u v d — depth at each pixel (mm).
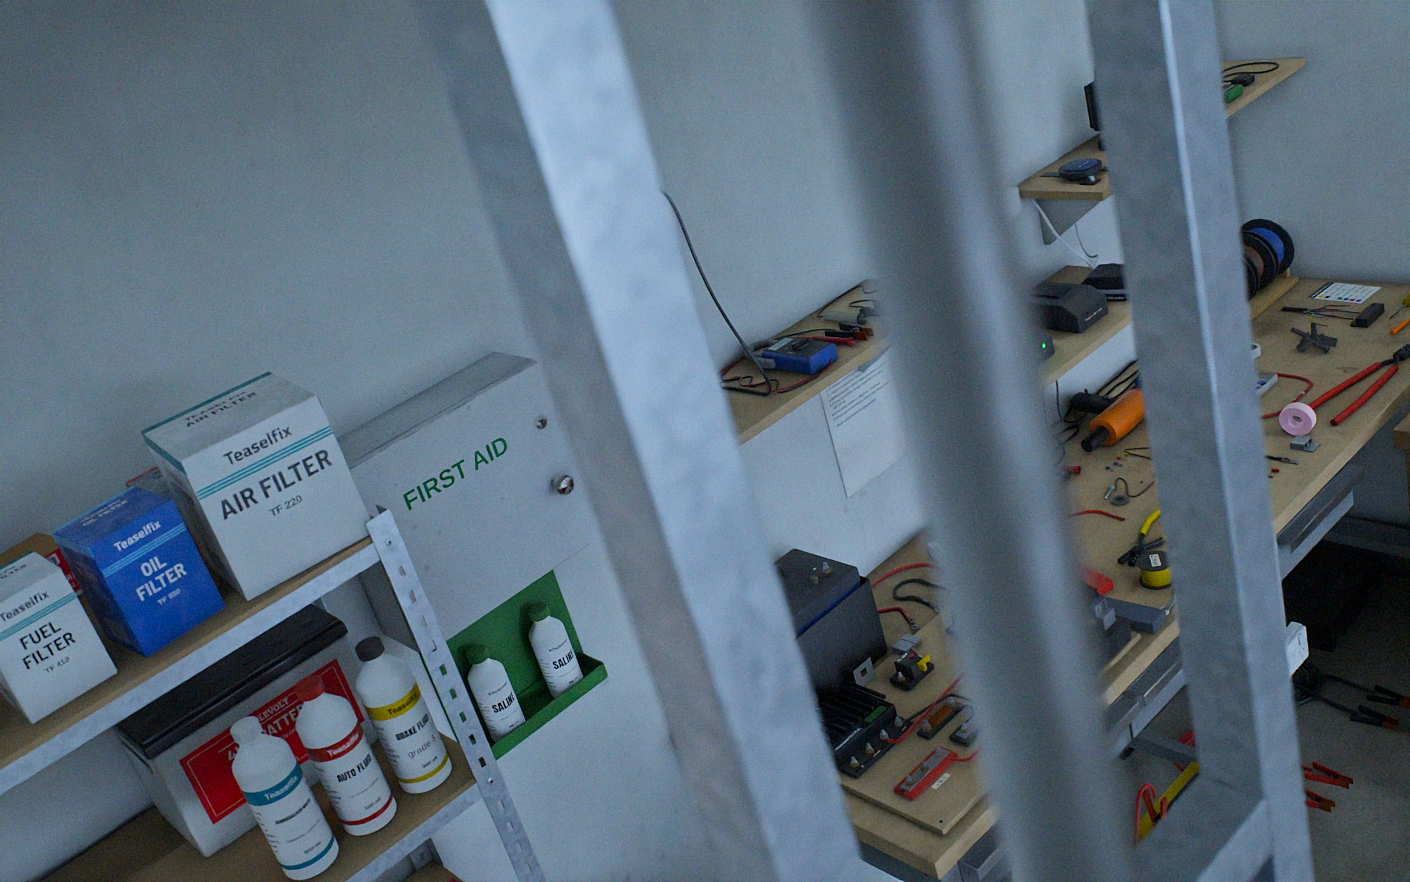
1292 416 2991
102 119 1814
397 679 1777
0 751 1460
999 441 216
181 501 1669
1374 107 3314
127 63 1824
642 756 2615
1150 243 647
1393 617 3744
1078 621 235
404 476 2041
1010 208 205
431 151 2132
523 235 423
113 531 1514
